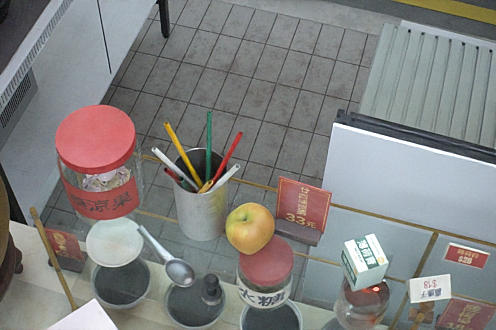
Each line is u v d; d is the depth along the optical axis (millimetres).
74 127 992
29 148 2425
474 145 1055
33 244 1453
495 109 1878
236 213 1028
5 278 1255
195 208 989
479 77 1942
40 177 2358
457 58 1981
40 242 1456
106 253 1241
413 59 1974
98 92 2573
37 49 1840
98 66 2645
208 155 996
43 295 1388
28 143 2437
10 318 1358
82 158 963
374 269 983
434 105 1880
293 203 1030
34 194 2319
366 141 1077
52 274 1415
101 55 2678
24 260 1431
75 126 994
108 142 979
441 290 1014
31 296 1386
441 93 1907
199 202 976
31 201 2304
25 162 2392
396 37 2022
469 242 1200
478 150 1052
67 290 1297
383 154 1088
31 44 1811
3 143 2421
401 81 1926
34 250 1445
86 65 2648
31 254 1439
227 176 941
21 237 1461
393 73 1942
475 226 1159
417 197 1146
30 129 2472
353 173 1149
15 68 1763
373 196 1181
